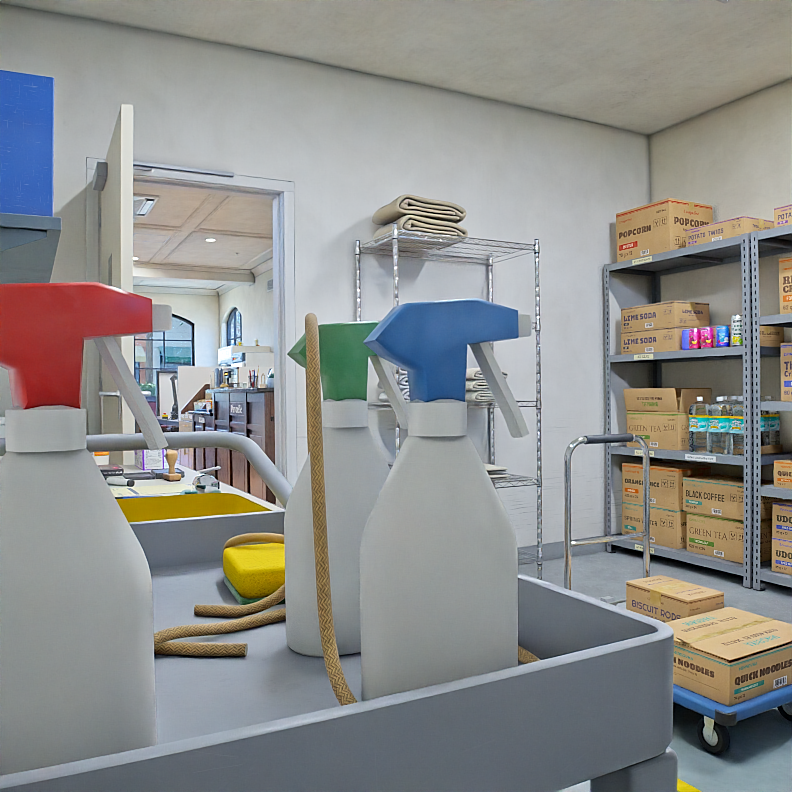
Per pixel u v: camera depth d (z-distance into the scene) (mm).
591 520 4479
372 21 3225
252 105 3481
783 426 3897
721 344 3768
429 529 378
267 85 3515
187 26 3232
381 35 3357
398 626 375
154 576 712
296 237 3588
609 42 3429
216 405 6227
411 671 374
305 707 409
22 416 307
